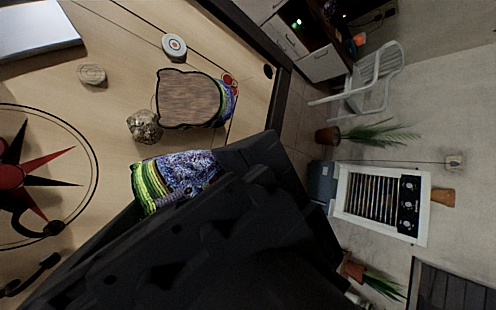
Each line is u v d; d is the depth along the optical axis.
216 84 0.214
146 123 0.197
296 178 0.086
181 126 0.209
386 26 1.232
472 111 1.113
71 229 0.178
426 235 0.932
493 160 0.976
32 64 0.155
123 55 0.210
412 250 1.192
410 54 1.418
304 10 1.186
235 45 0.332
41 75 0.160
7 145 0.143
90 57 0.188
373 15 1.155
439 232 1.103
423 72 1.424
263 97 0.387
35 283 0.155
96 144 0.194
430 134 1.289
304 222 0.057
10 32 0.135
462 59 1.215
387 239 1.336
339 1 0.983
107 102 0.201
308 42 1.220
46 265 0.149
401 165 1.399
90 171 0.191
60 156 0.173
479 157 1.034
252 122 0.365
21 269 0.149
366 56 1.440
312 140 1.811
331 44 1.136
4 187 0.143
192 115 0.210
